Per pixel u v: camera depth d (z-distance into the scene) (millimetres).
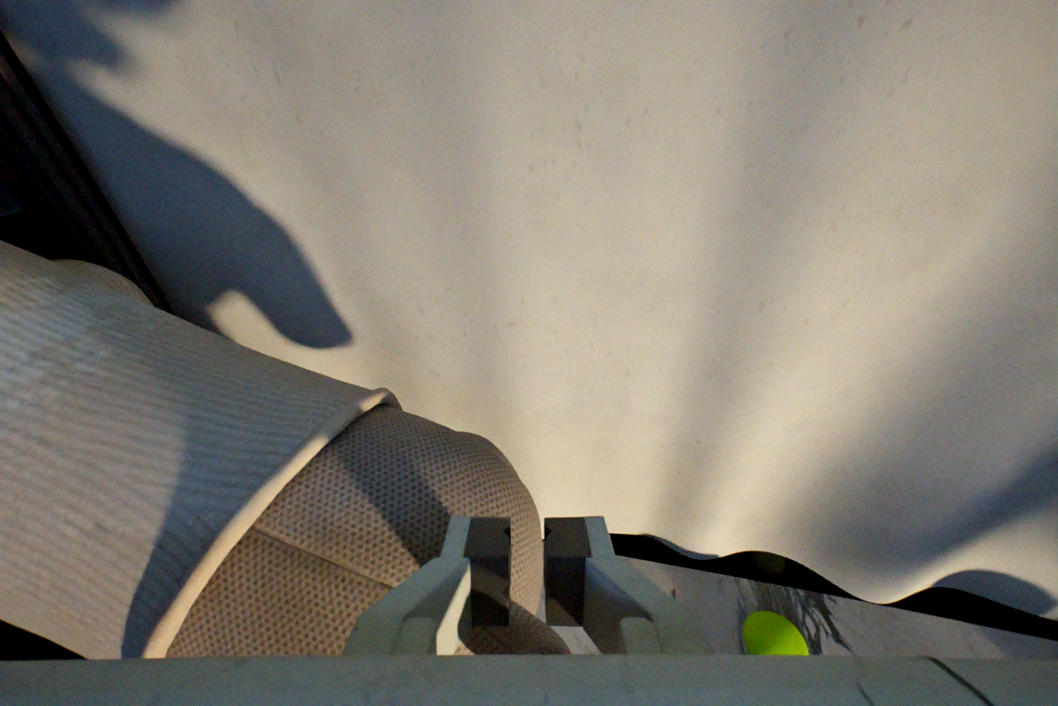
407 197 325
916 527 406
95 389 142
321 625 128
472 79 263
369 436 160
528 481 479
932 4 211
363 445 156
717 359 360
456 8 244
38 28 307
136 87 318
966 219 275
